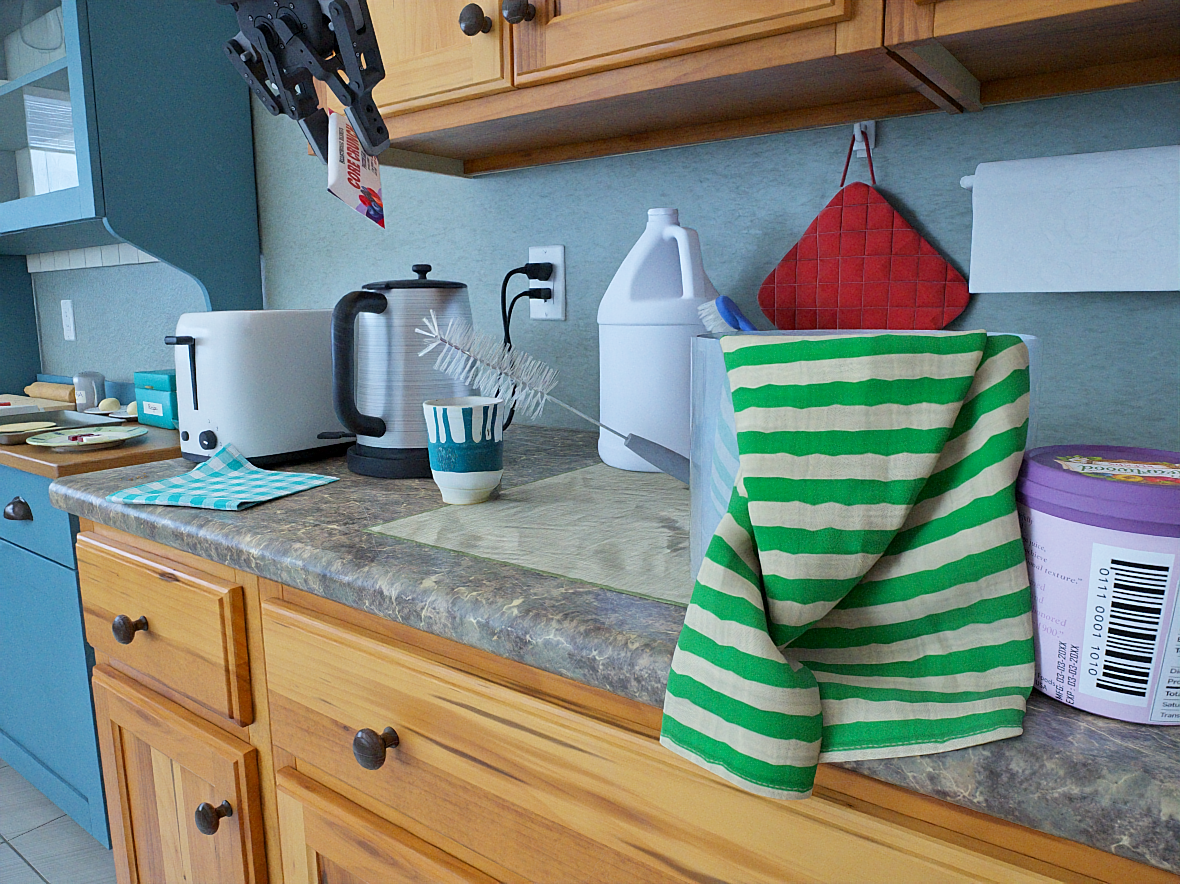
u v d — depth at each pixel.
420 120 0.976
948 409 0.414
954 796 0.378
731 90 0.896
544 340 1.300
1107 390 0.857
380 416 0.951
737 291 1.093
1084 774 0.348
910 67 0.735
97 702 0.975
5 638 1.743
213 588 0.778
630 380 0.940
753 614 0.411
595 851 0.523
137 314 2.079
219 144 1.619
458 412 0.779
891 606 0.428
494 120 0.916
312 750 0.705
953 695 0.407
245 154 1.665
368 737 0.609
